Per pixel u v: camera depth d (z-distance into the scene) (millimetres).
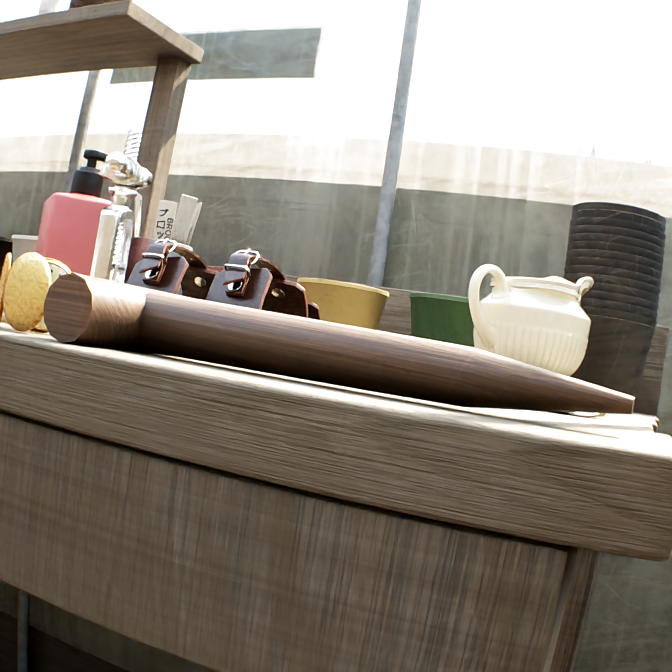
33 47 965
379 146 1045
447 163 1008
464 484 225
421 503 230
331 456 241
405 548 234
